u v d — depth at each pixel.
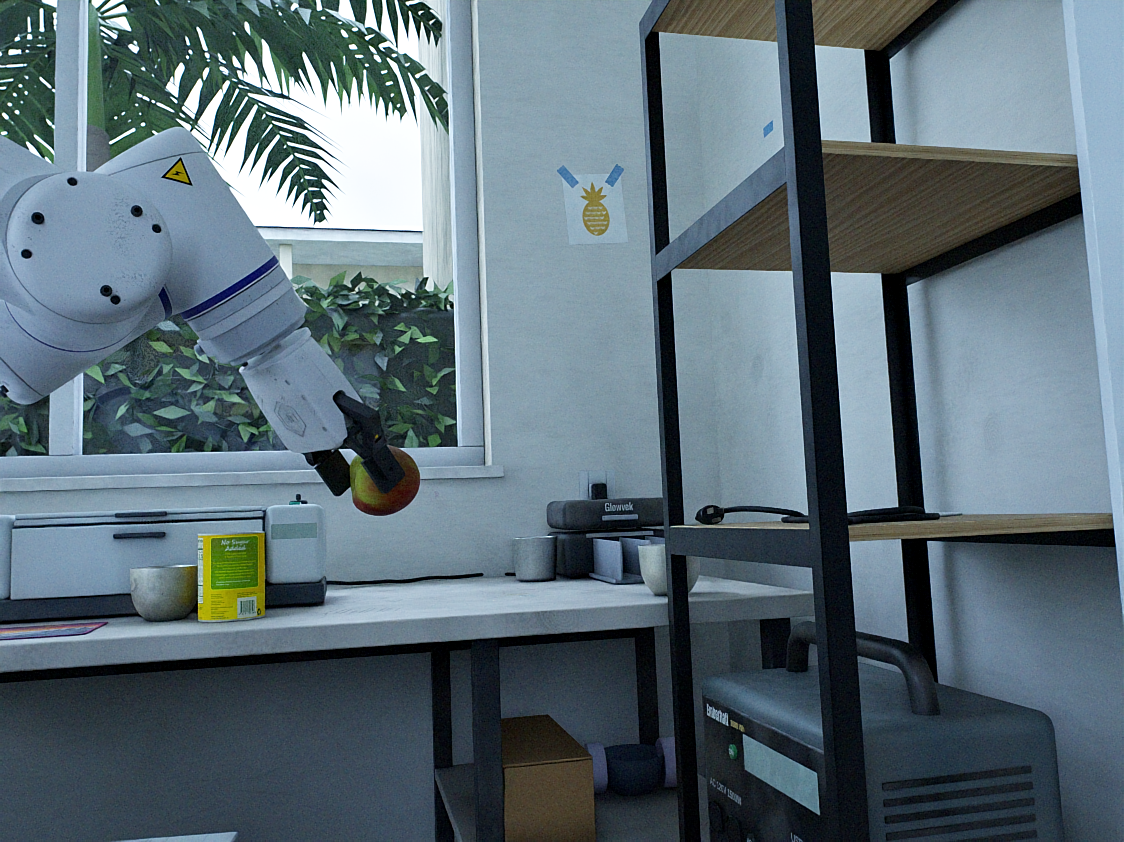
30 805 1.500
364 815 1.614
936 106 1.151
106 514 1.187
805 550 0.758
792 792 0.824
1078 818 0.944
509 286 1.775
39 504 1.550
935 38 1.151
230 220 0.809
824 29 1.167
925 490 1.184
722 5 1.102
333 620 1.047
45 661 0.948
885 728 0.769
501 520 1.723
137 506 1.584
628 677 1.746
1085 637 0.931
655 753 1.438
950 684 1.141
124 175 0.764
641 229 1.849
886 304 1.190
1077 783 0.945
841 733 0.720
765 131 1.610
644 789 1.375
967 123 1.095
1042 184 0.874
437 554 1.690
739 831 0.930
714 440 1.836
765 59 1.608
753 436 1.677
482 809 1.059
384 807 1.622
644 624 1.095
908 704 0.846
